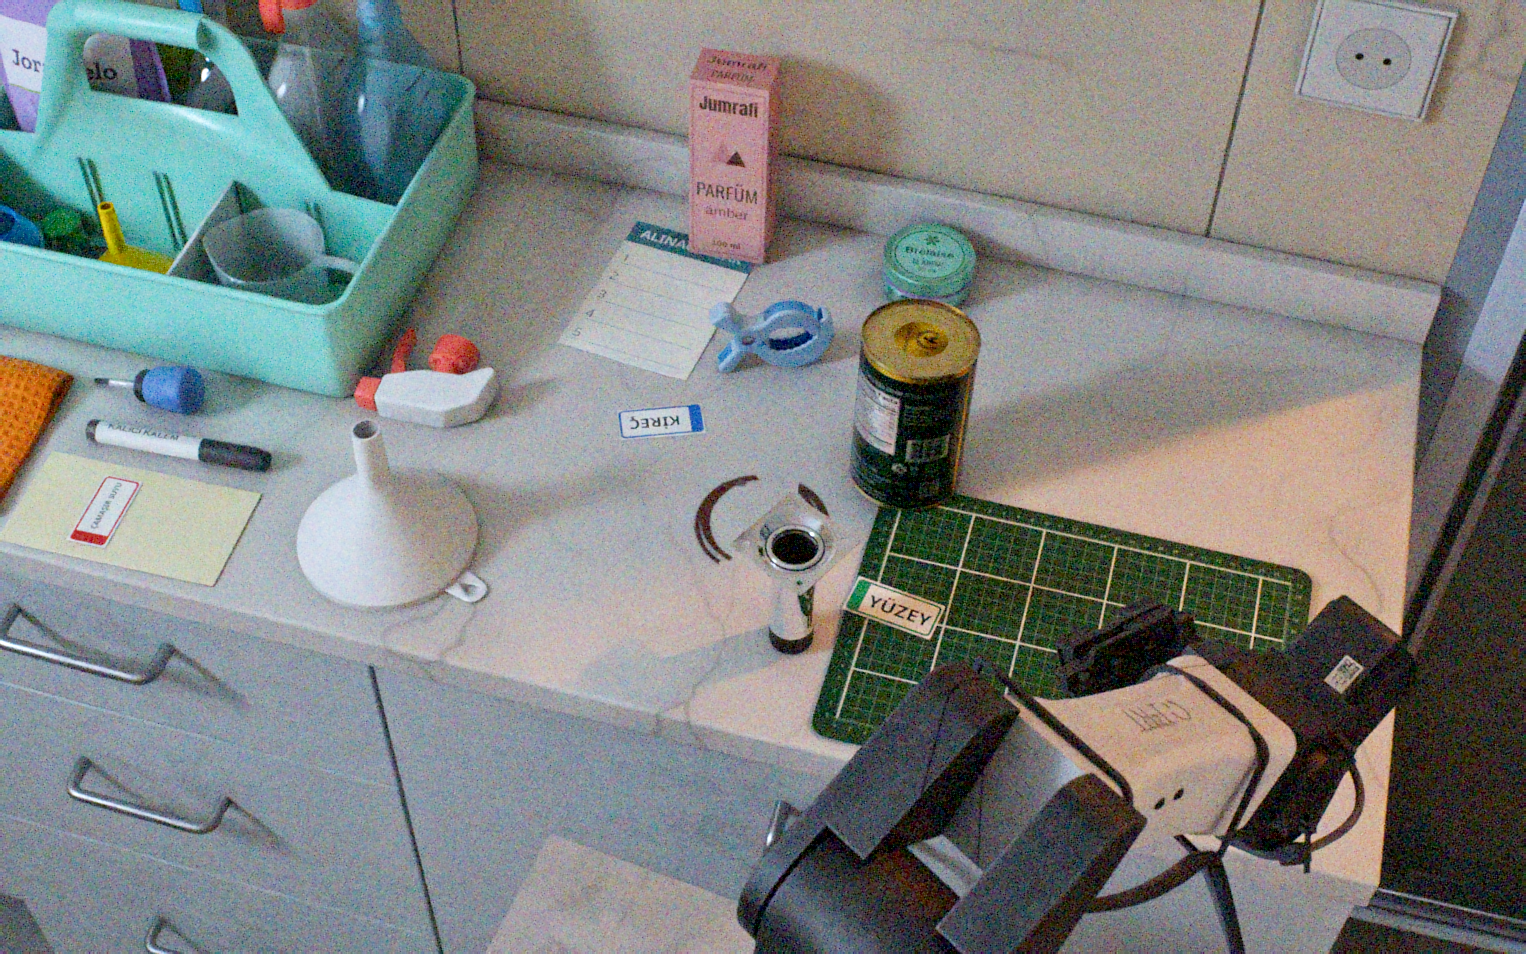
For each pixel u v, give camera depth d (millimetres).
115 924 1837
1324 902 1225
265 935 1748
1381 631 895
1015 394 1423
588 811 1403
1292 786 830
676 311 1477
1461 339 1465
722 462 1379
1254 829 844
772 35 1440
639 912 1114
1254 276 1456
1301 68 1322
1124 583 1305
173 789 1576
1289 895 1230
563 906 1117
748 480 1368
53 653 1389
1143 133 1410
